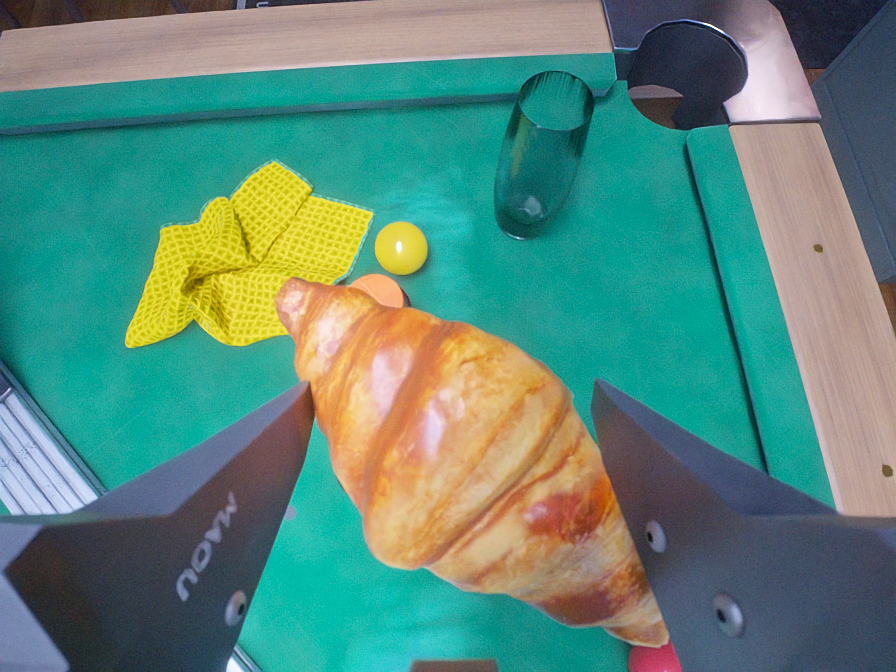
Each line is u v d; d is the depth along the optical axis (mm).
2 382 405
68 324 450
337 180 495
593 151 504
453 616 376
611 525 108
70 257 471
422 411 102
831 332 402
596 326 446
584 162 500
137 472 409
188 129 515
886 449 372
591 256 468
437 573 114
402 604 378
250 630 373
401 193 490
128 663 64
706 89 555
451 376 104
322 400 121
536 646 369
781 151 456
